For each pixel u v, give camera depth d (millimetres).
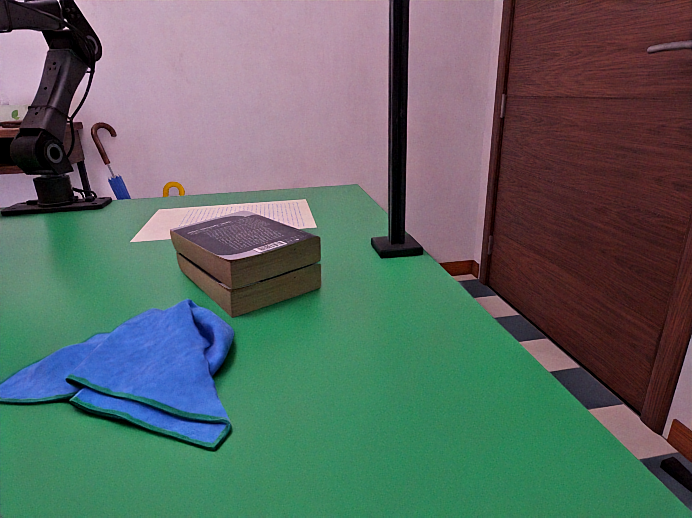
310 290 506
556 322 1704
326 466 270
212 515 241
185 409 310
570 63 1494
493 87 1996
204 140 1910
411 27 1898
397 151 572
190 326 377
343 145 2024
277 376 357
